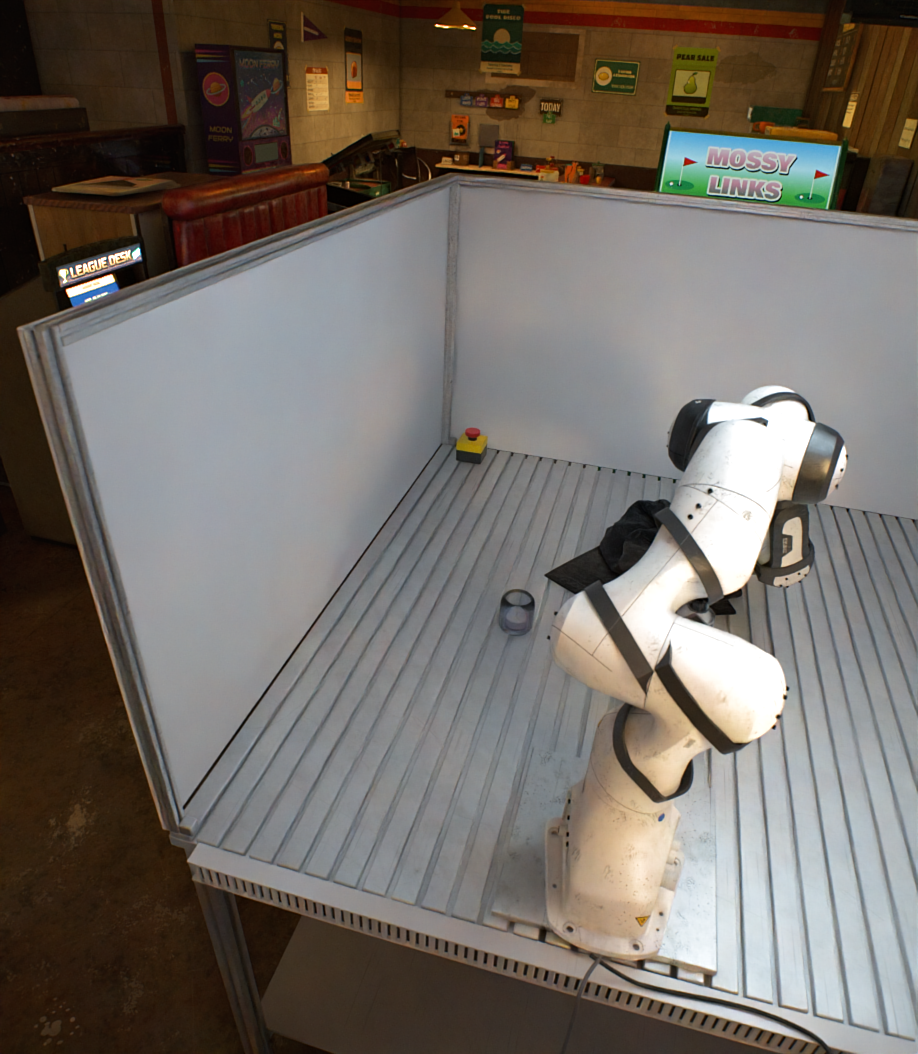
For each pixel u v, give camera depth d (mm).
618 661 761
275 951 1712
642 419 1855
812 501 891
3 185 3471
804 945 895
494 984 1460
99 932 1722
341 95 6532
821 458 857
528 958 859
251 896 945
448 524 1668
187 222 2828
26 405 2690
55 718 2273
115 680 2427
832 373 1677
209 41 4643
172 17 4295
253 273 932
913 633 1417
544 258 1711
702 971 847
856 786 1094
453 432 2013
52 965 1650
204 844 962
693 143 2621
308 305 1098
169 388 810
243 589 1066
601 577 1516
